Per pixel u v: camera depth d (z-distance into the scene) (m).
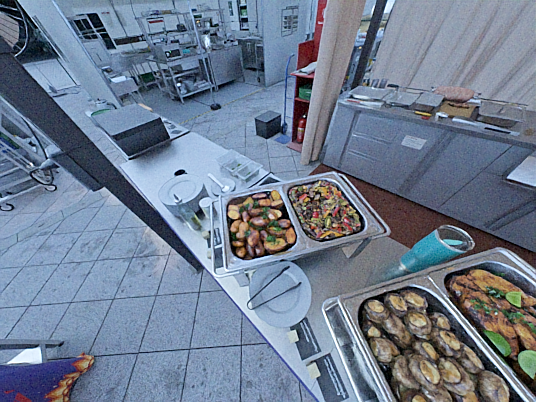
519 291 0.441
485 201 1.527
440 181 1.665
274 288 0.685
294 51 5.185
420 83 1.925
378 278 0.689
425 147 1.589
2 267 1.812
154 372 1.201
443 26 1.632
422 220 1.839
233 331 1.323
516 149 1.242
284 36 4.656
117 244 1.902
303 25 4.955
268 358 1.209
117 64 4.888
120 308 1.480
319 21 2.012
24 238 2.042
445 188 1.671
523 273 0.467
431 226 1.786
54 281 1.675
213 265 0.555
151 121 1.402
